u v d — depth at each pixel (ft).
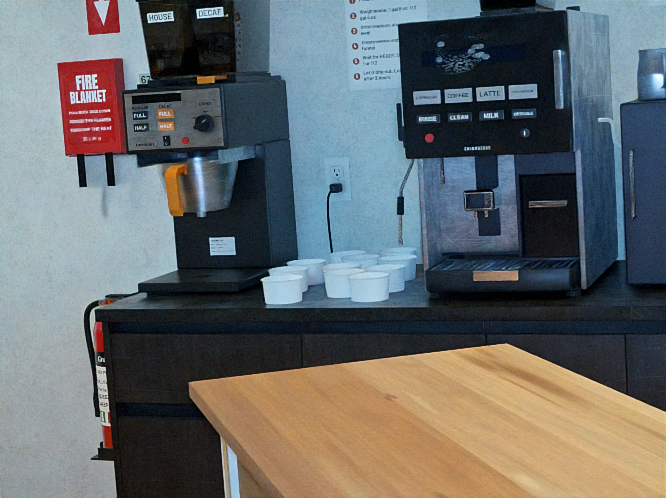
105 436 12.446
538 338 9.299
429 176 9.916
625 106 9.405
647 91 9.593
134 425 10.477
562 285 9.333
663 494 5.651
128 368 10.426
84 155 12.474
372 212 11.739
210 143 10.471
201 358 10.201
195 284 10.684
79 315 12.874
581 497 5.684
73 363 12.969
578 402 7.288
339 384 8.108
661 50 9.531
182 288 10.728
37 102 12.716
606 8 10.836
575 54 9.236
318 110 11.780
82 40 12.467
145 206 12.479
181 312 10.098
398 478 6.128
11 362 13.206
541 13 9.039
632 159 9.313
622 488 5.767
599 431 6.686
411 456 6.469
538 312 9.177
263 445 6.847
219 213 11.326
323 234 11.921
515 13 10.006
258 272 11.010
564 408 7.181
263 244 11.229
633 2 10.759
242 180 11.215
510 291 9.469
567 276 9.313
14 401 13.256
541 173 9.485
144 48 12.265
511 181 9.932
